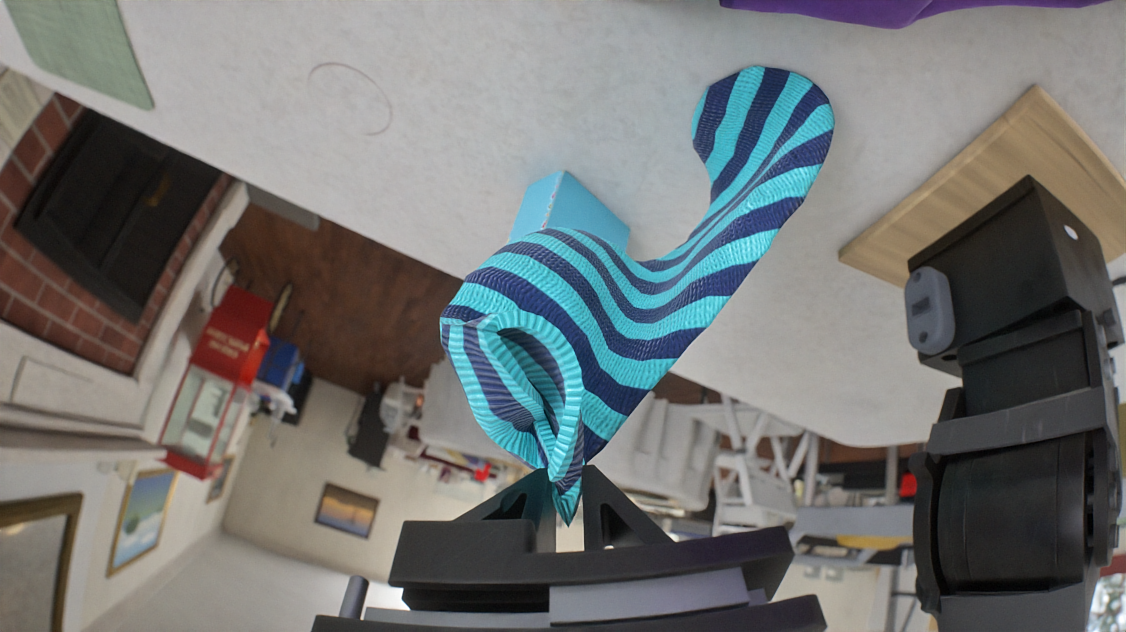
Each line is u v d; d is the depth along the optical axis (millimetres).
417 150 282
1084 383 118
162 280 1423
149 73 246
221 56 227
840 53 156
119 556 2183
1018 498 112
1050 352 139
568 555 90
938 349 196
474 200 318
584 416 164
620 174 261
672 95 202
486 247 375
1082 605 78
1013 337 157
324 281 2824
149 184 1066
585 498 132
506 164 276
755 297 342
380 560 7061
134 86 259
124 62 234
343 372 5988
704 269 180
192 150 335
